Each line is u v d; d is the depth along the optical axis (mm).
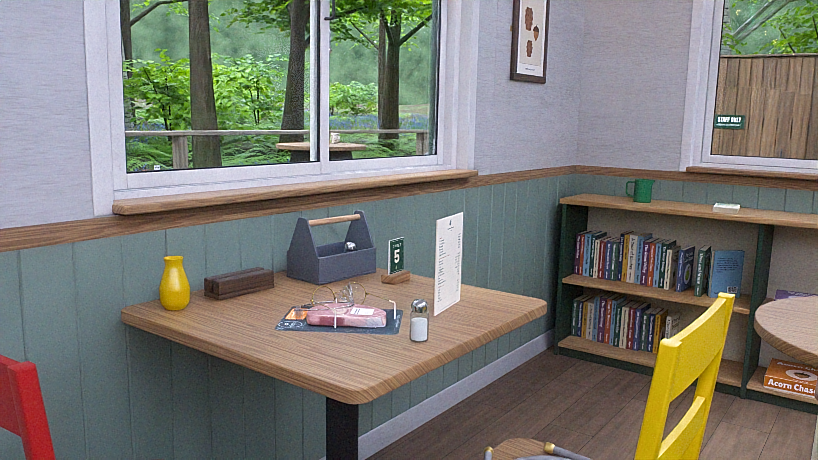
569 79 3361
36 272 1355
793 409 2806
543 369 3215
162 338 1616
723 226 3137
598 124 3453
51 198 1367
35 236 1343
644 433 976
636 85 3315
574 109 3454
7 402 829
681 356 986
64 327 1415
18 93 1291
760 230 2785
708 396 1249
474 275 2805
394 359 1195
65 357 1424
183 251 1636
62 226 1386
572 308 3486
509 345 3151
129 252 1519
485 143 2761
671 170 3266
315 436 2111
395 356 1210
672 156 3255
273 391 1939
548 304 3463
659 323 3231
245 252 1795
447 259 1494
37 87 1318
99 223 1451
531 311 1523
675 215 3261
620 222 3427
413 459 2340
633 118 3344
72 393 1446
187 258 1648
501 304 1565
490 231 2877
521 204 3079
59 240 1384
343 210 2094
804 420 2702
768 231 2878
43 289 1370
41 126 1334
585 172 3519
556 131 3307
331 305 1444
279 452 1988
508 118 2895
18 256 1325
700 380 1254
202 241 1679
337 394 1078
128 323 1434
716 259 3008
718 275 3021
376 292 1646
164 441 1654
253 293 1610
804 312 1549
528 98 3025
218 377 1769
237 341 1269
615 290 3190
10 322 1324
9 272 1312
